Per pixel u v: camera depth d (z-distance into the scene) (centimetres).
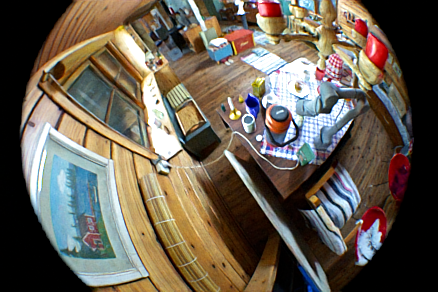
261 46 241.3
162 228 34.8
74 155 21.0
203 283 22.2
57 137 14.7
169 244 31.3
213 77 235.0
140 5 98.9
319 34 21.6
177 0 191.9
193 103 155.7
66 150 18.0
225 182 150.8
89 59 46.5
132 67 122.6
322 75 77.6
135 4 83.0
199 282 22.3
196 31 248.3
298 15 28.0
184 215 61.3
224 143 172.2
